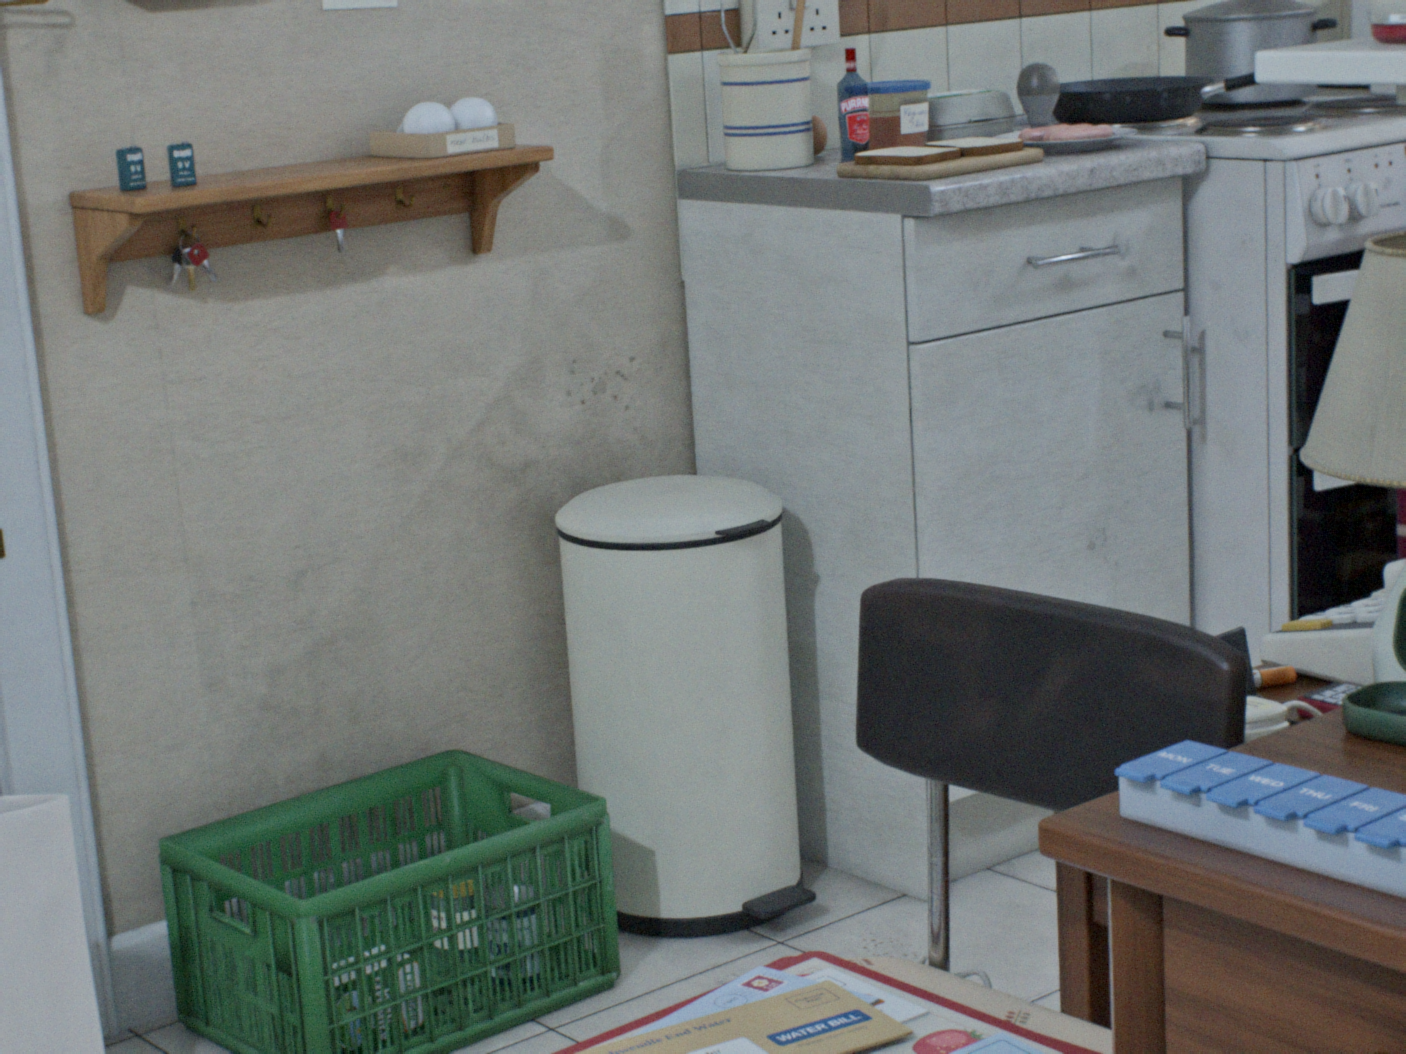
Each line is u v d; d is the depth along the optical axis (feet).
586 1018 10.081
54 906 8.818
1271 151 10.957
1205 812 4.353
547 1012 10.137
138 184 9.525
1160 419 11.412
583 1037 9.911
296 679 10.575
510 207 10.908
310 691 10.625
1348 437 6.016
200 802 10.373
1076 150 11.069
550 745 11.450
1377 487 11.584
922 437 10.509
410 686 10.934
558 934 10.127
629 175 11.278
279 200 10.153
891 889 11.204
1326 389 6.179
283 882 10.433
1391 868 4.077
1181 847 4.352
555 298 11.122
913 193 10.252
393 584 10.807
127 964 10.209
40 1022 8.844
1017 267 10.712
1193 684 5.658
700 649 10.536
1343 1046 4.177
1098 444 11.180
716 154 11.530
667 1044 5.930
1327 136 11.119
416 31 10.497
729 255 11.227
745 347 11.263
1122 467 11.299
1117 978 4.527
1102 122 11.954
